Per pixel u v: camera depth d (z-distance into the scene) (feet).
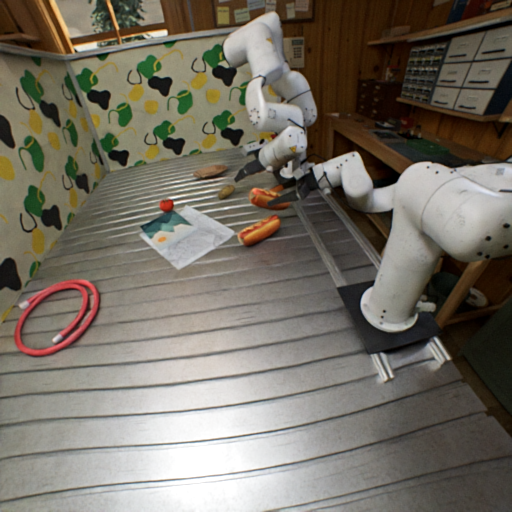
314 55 5.895
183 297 2.154
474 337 3.389
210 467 1.171
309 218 2.684
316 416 1.321
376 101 5.695
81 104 3.938
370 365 1.503
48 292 2.252
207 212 3.108
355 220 7.160
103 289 2.274
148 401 1.470
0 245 2.162
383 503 0.976
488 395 3.290
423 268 1.234
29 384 1.578
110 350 1.771
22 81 2.648
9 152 2.373
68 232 3.198
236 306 2.018
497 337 3.000
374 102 5.791
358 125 5.649
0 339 1.907
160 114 4.358
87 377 1.608
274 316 1.882
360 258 2.245
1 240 2.180
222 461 1.190
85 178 3.980
